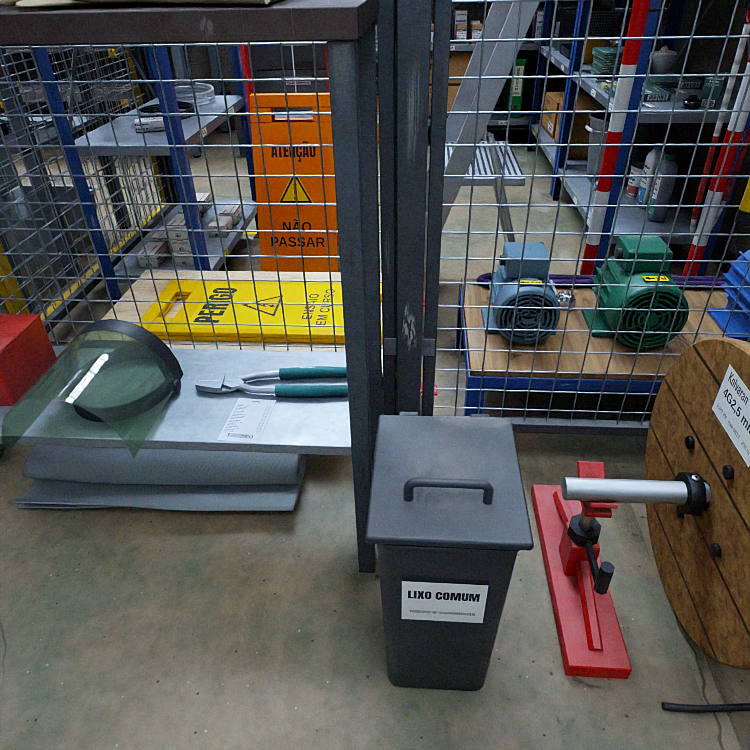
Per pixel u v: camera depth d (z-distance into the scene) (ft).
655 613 3.414
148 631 3.387
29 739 2.926
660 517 3.612
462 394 5.158
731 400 2.826
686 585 3.245
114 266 6.678
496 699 3.038
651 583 3.577
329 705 3.030
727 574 2.826
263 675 3.164
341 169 2.235
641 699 3.023
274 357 3.797
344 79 2.053
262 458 4.152
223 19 1.959
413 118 3.015
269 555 3.803
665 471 3.556
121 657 3.263
